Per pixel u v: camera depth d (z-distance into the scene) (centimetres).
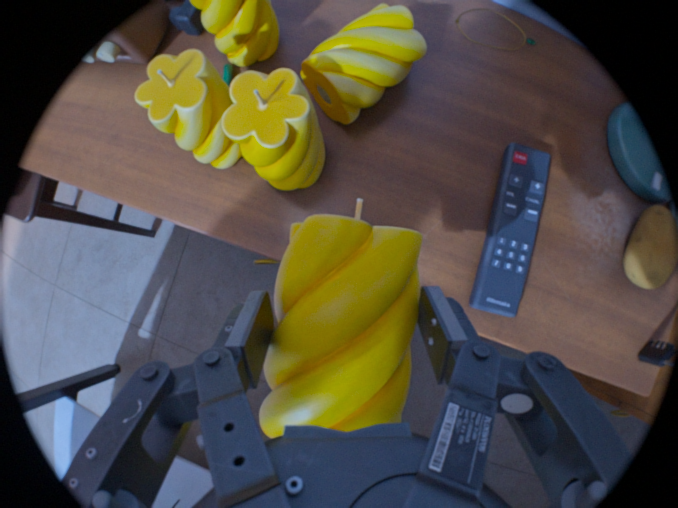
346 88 23.5
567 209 28.5
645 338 28.0
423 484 5.1
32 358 100.1
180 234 95.2
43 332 99.5
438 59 29.1
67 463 74.7
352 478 6.0
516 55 28.5
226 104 23.2
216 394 7.9
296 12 30.0
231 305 94.3
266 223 30.4
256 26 26.0
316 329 11.3
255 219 30.5
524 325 28.9
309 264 11.8
